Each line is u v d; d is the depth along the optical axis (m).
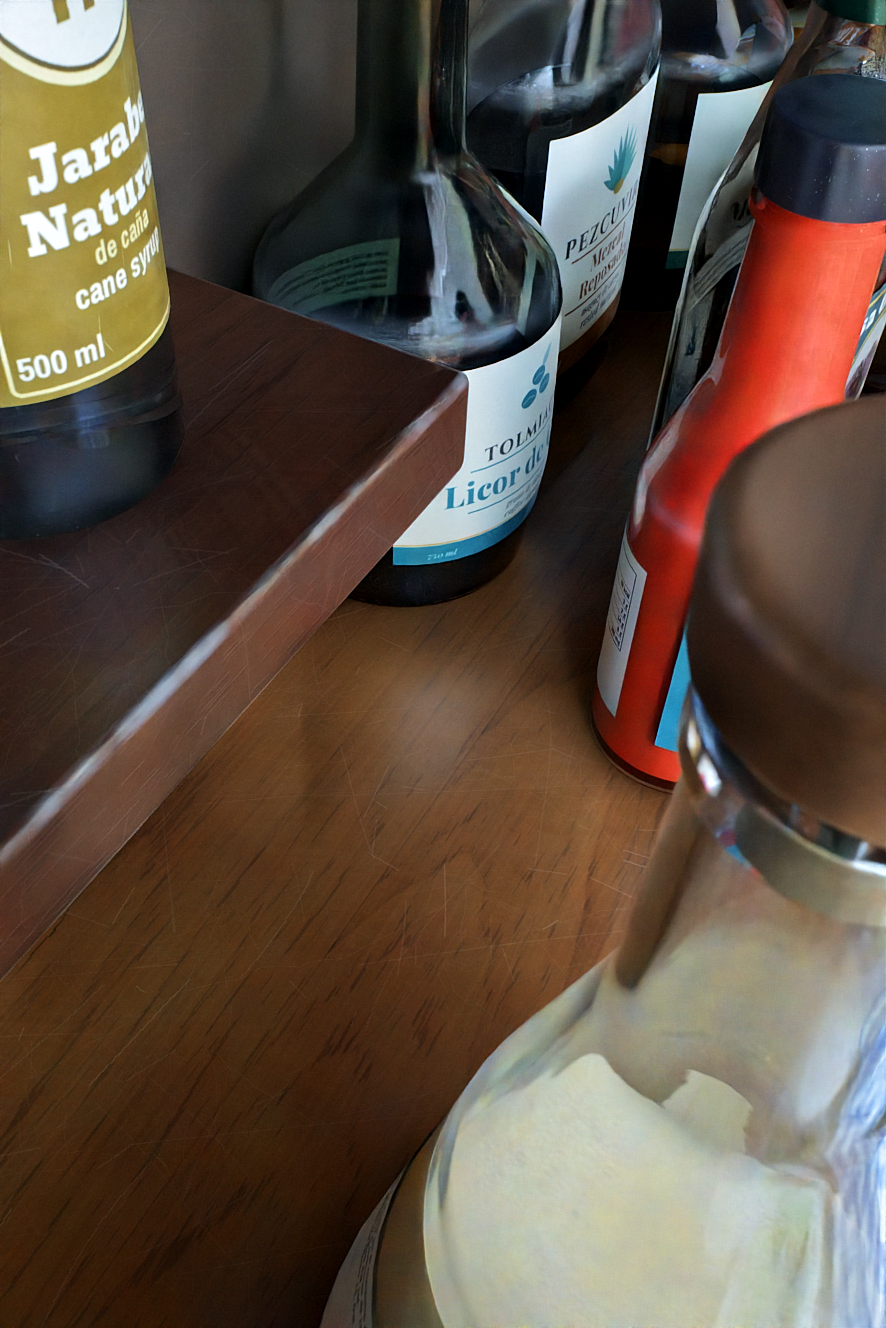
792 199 0.256
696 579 0.089
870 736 0.075
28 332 0.207
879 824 0.081
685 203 0.522
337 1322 0.225
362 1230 0.243
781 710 0.080
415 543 0.401
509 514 0.412
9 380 0.212
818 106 0.255
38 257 0.200
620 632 0.352
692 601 0.091
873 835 0.082
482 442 0.380
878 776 0.078
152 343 0.229
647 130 0.472
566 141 0.415
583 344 0.496
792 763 0.082
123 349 0.222
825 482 0.086
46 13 0.180
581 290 0.470
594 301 0.486
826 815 0.083
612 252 0.482
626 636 0.349
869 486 0.086
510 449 0.390
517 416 0.383
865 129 0.249
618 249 0.488
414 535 0.398
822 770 0.080
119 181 0.205
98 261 0.208
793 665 0.077
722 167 0.516
